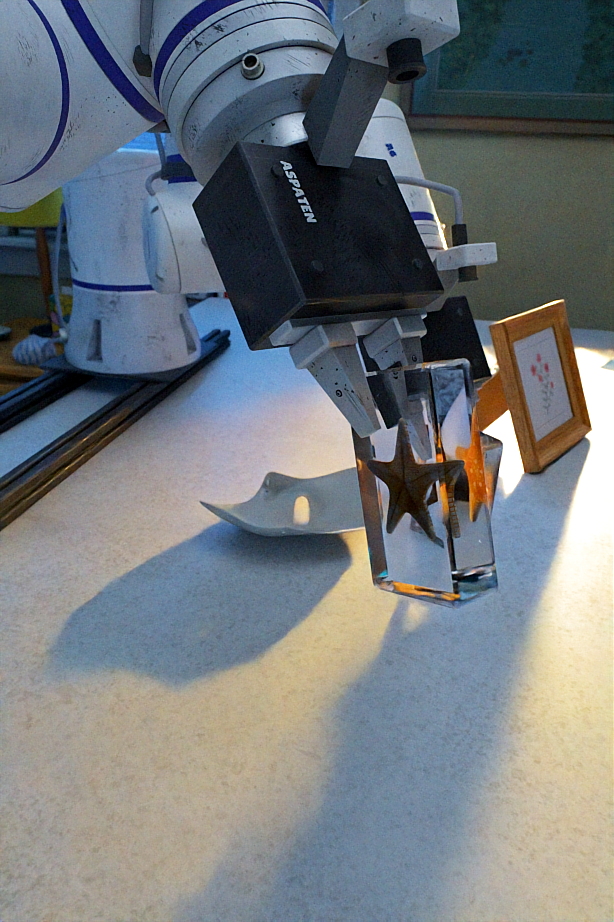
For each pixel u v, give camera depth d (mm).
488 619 549
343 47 303
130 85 373
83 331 959
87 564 598
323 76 316
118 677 476
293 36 322
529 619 551
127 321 945
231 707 455
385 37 285
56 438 839
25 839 365
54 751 417
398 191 371
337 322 323
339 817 384
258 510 688
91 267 923
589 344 1337
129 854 360
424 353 613
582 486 772
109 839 367
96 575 584
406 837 374
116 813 381
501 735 442
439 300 615
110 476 752
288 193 317
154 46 344
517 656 511
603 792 405
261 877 351
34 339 1772
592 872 360
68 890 342
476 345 642
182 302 1000
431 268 364
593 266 1797
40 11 332
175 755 418
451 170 1781
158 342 962
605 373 1167
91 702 454
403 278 347
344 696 467
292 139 330
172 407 948
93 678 474
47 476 714
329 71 312
